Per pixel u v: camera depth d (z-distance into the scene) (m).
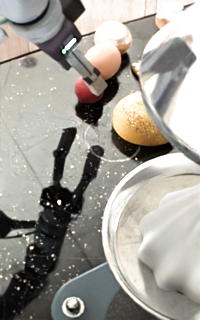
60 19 0.371
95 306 0.368
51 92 0.549
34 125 0.515
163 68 0.140
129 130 0.485
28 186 0.463
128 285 0.220
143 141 0.485
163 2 2.118
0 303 0.385
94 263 0.413
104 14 1.989
